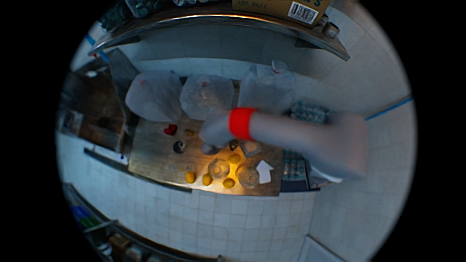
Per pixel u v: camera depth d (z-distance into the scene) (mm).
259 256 1148
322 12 129
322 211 1156
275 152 698
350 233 613
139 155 632
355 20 166
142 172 609
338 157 88
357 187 751
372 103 554
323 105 816
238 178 650
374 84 394
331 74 495
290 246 1196
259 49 473
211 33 403
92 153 1258
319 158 103
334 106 783
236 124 149
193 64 603
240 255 1145
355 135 83
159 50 471
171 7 186
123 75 489
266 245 1200
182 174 632
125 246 719
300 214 1327
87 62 335
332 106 793
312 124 118
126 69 497
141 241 1040
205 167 652
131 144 686
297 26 178
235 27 370
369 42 207
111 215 1058
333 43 181
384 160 504
